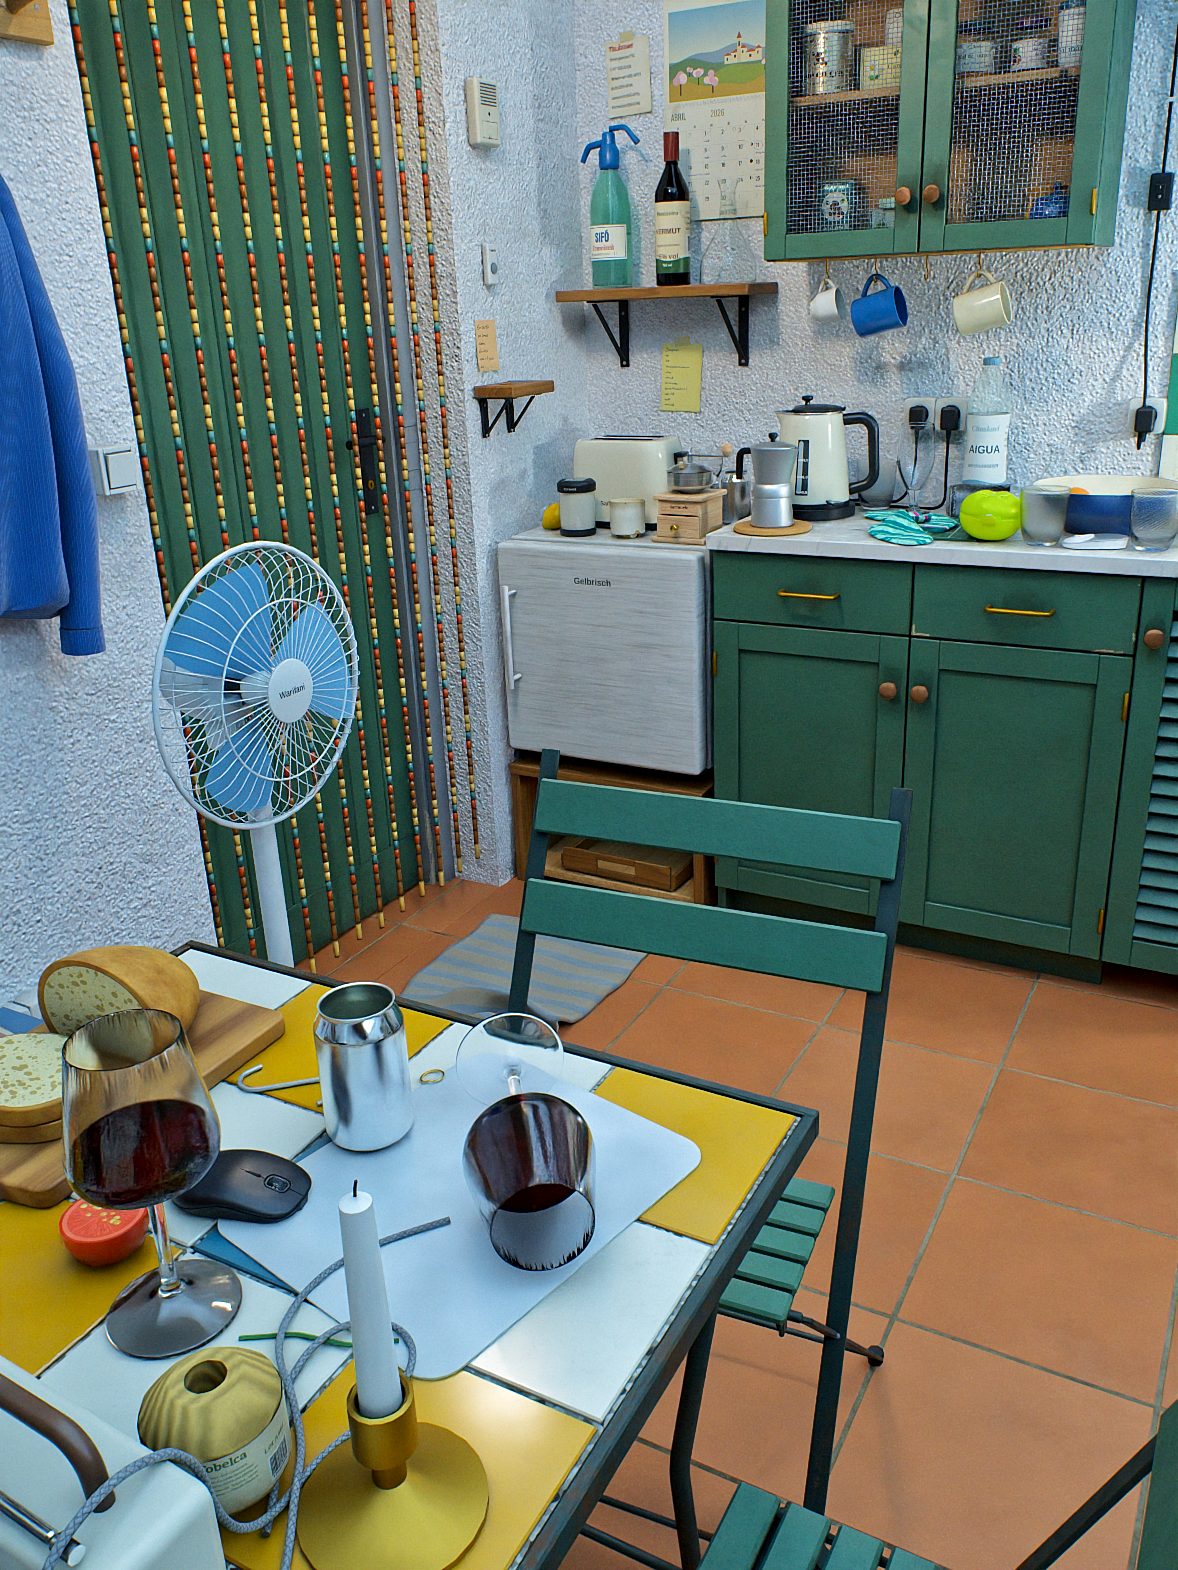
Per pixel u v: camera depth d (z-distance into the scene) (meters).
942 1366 1.639
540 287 2.826
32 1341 0.784
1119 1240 1.840
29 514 1.653
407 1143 0.951
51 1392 0.594
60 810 1.884
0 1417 0.580
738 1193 0.887
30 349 1.596
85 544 1.736
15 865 1.828
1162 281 2.416
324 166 2.231
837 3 2.521
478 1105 0.992
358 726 2.526
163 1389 0.652
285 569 2.500
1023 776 2.385
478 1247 0.843
